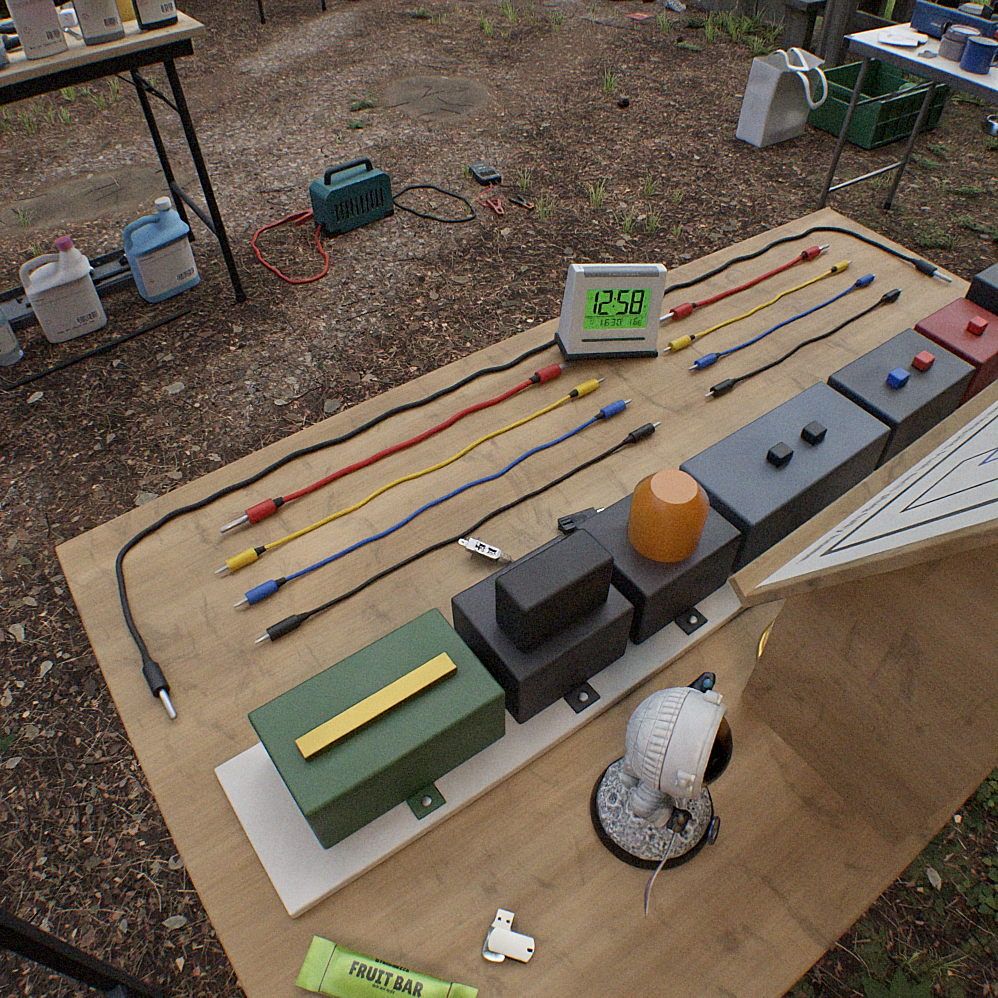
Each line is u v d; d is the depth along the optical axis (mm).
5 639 1531
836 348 940
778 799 562
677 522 582
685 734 419
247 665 642
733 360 920
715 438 828
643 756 428
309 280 2427
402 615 678
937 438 576
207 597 689
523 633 536
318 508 762
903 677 454
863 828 544
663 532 588
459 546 730
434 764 541
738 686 628
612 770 555
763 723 605
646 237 2618
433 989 464
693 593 645
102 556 721
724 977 478
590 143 3168
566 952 492
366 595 692
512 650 559
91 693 1452
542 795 568
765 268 1066
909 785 489
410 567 713
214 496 766
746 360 921
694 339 948
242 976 479
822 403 743
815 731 553
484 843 543
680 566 610
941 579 399
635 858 523
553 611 539
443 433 833
